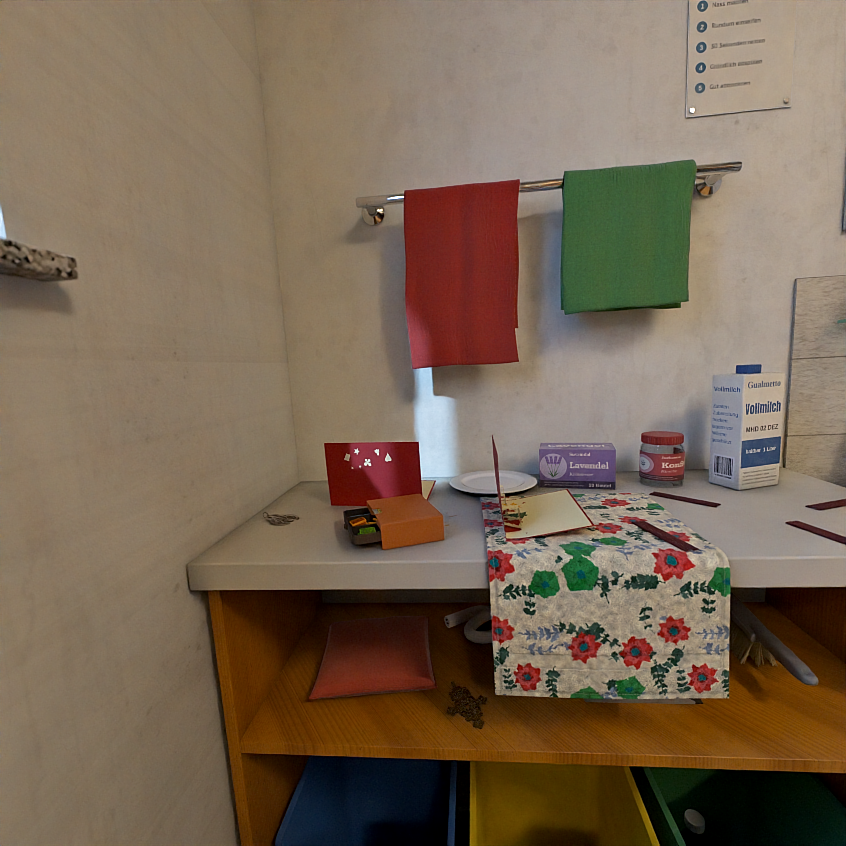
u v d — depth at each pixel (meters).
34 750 0.377
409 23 0.838
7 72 0.378
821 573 0.506
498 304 0.828
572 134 0.840
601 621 0.526
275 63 0.870
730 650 0.773
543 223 0.868
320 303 0.931
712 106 0.809
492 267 0.816
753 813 0.916
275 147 0.894
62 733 0.403
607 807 0.896
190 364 0.615
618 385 0.900
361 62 0.856
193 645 0.596
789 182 0.818
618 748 0.593
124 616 0.480
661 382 0.891
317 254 0.917
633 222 0.767
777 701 0.656
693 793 0.952
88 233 0.454
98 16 0.479
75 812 0.413
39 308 0.398
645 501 0.712
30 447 0.384
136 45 0.535
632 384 0.897
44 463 0.397
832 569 0.504
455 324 0.834
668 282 0.780
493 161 0.860
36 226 0.398
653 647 0.526
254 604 0.698
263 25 0.862
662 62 0.809
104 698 0.450
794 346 0.851
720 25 0.789
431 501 0.788
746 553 0.521
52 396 0.407
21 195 0.386
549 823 0.991
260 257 0.846
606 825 0.903
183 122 0.622
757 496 0.718
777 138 0.810
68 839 0.405
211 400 0.662
